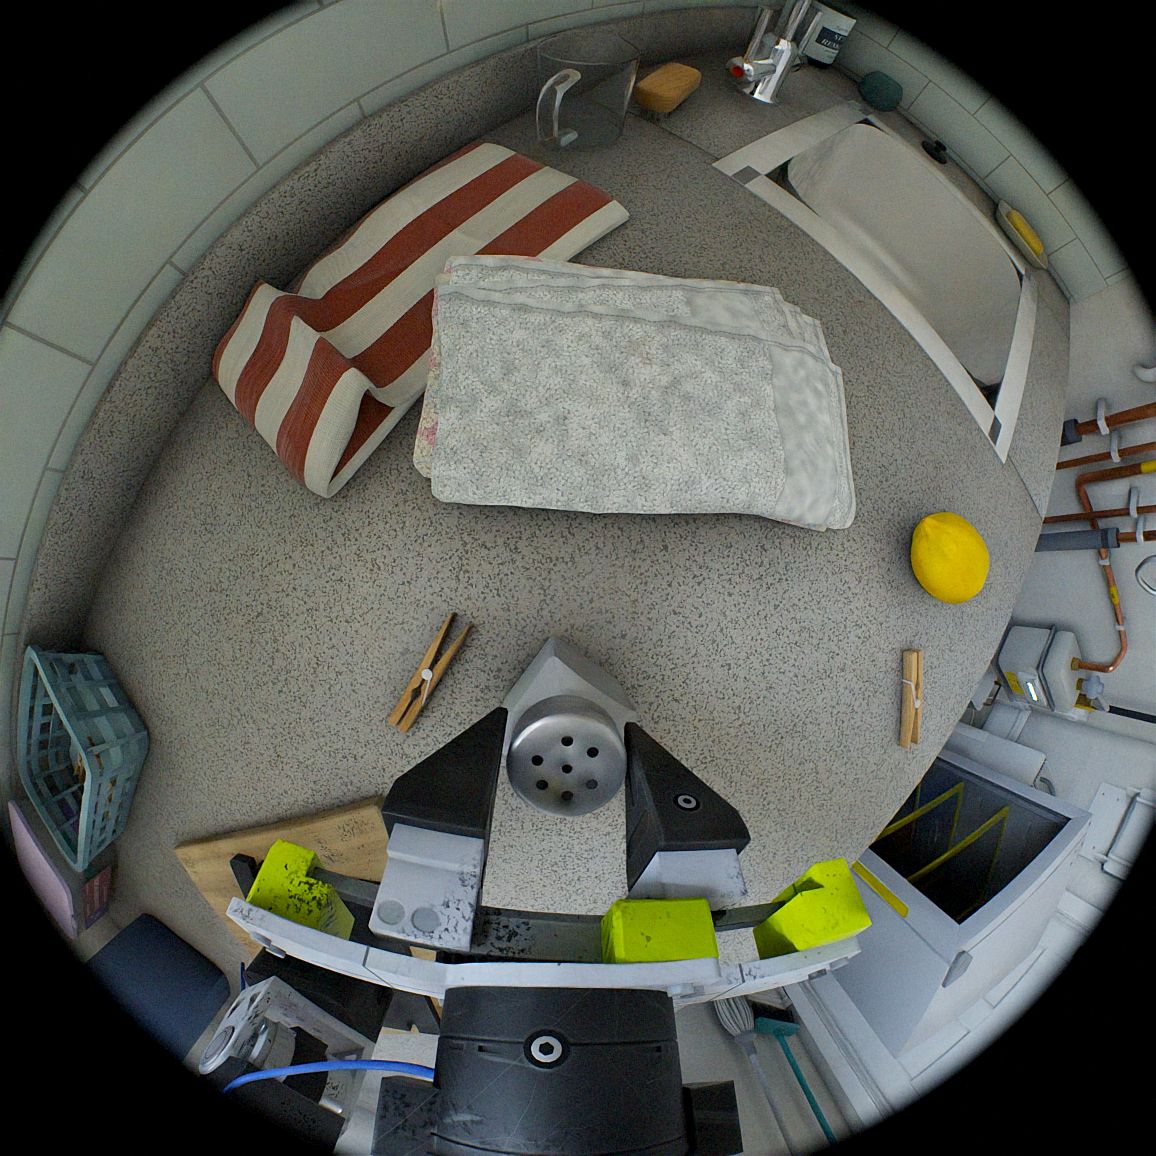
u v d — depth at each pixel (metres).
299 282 0.203
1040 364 0.248
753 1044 0.647
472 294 0.179
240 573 0.213
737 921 0.087
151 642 0.208
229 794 0.210
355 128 0.148
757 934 0.088
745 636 0.226
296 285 0.215
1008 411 0.240
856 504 0.231
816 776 0.228
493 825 0.219
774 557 0.228
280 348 0.181
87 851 0.135
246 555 0.213
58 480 0.134
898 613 0.232
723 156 0.231
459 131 0.203
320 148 0.147
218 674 0.211
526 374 0.190
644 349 0.194
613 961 0.062
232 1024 0.087
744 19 0.185
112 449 0.164
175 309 0.149
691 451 0.187
